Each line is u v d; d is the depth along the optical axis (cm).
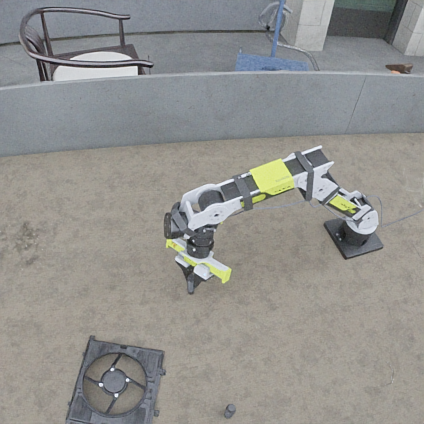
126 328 87.8
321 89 128.0
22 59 286.9
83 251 102.1
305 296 96.3
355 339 88.4
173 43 312.9
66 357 81.7
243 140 139.5
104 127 126.1
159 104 122.8
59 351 82.5
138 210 113.4
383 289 98.5
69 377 78.6
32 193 115.9
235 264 102.1
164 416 74.6
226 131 136.4
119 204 114.7
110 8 305.4
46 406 73.8
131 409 73.3
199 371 81.8
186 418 74.6
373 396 78.8
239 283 98.1
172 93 120.4
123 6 306.2
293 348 86.5
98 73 188.4
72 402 74.5
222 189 79.0
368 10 329.5
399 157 138.9
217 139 138.6
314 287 98.2
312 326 90.5
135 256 102.1
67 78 184.8
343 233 109.5
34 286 93.6
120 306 91.6
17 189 116.8
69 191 117.3
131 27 322.5
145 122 127.5
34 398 74.7
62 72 189.2
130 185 120.5
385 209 119.3
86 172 123.6
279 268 101.9
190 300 94.0
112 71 190.5
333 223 112.0
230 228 110.6
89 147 131.5
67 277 96.2
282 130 140.1
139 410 74.2
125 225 109.2
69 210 111.9
